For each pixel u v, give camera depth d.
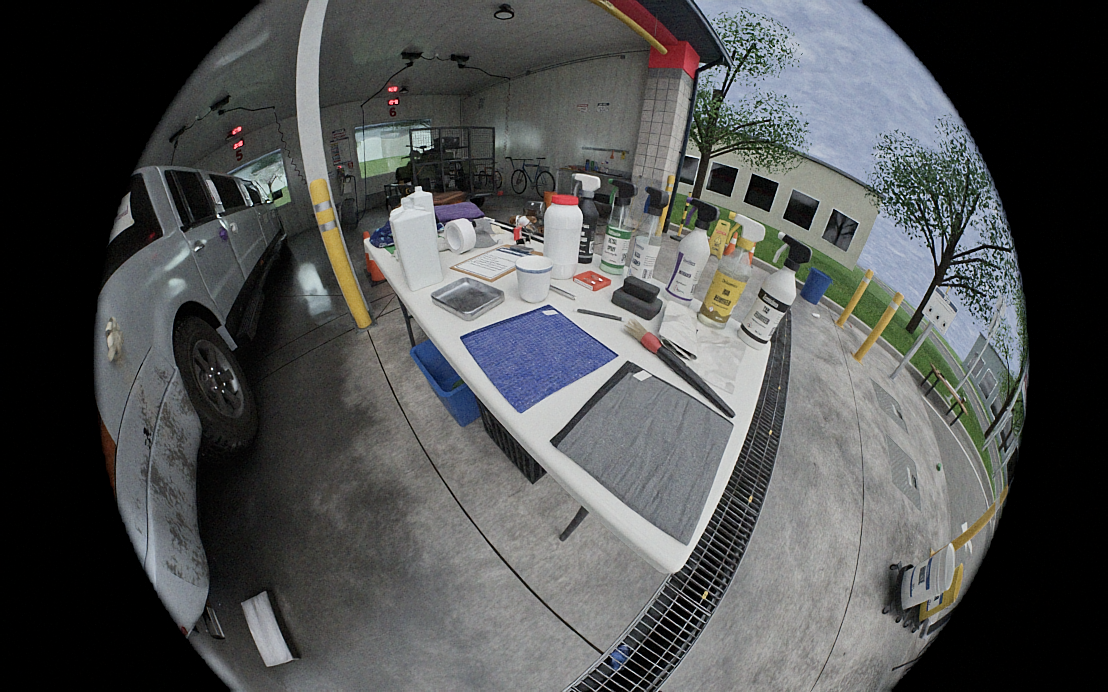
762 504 0.862
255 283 1.471
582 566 0.718
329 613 0.404
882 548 0.483
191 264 0.393
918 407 1.303
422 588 0.590
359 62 1.811
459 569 0.666
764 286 0.418
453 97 5.445
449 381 1.284
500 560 0.712
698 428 0.313
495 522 0.811
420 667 0.373
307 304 1.801
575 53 2.926
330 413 1.033
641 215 4.000
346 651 0.319
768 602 0.533
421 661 0.392
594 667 0.448
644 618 0.689
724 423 0.320
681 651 0.475
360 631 0.402
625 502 0.245
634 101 3.117
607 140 3.929
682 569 0.837
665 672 0.420
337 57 1.324
